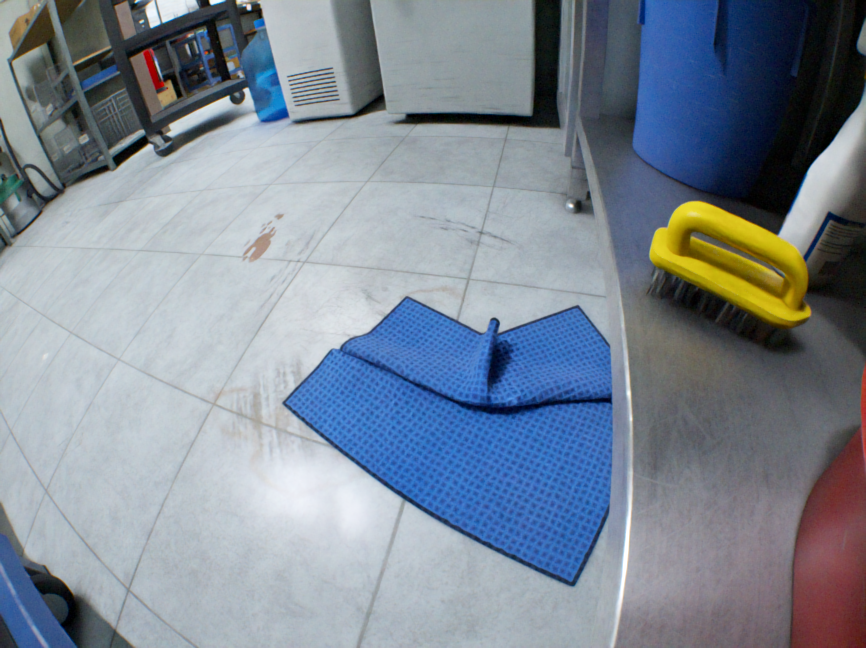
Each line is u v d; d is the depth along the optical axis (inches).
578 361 16.94
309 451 15.08
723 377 7.15
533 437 14.61
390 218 27.04
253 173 37.76
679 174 13.50
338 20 36.30
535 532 11.88
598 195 13.22
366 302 21.13
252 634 9.29
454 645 9.23
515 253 22.97
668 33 9.76
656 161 14.30
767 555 4.09
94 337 21.64
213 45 62.23
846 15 5.84
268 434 15.73
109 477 13.69
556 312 19.20
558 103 32.15
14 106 47.00
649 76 12.28
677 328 8.36
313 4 34.26
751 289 7.18
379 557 11.80
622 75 18.53
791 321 6.39
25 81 47.08
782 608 3.13
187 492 13.55
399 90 38.55
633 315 8.82
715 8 7.24
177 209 34.92
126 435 15.61
